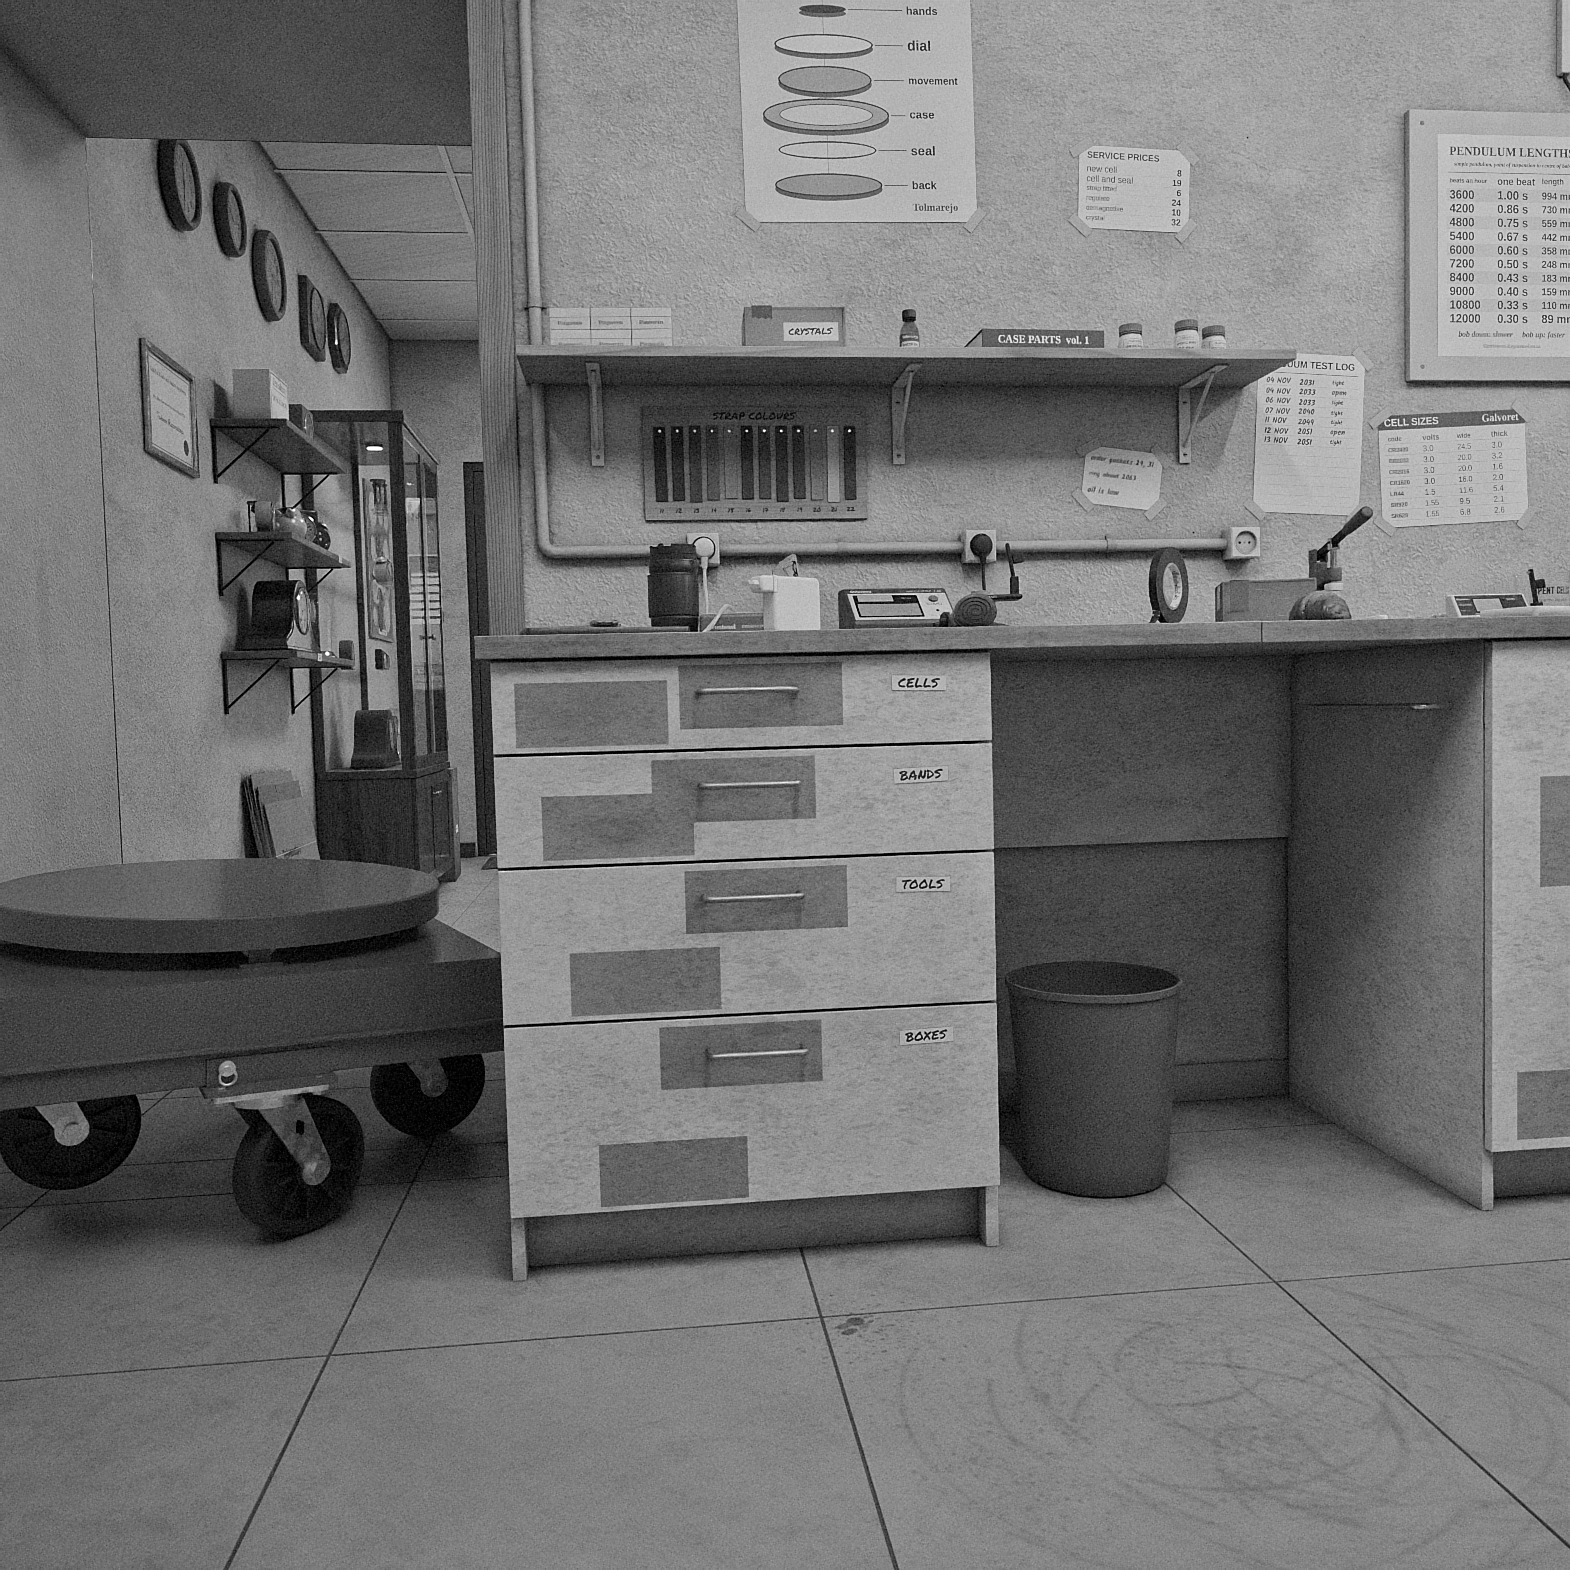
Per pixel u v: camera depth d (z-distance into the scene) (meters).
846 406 2.413
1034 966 2.262
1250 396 2.498
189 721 3.763
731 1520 1.267
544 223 2.337
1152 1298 1.712
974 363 2.271
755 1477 1.337
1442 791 2.037
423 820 5.388
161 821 3.520
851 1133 1.836
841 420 2.406
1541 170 2.525
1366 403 2.525
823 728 1.805
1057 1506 1.276
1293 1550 1.201
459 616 7.174
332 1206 2.032
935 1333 1.632
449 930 2.321
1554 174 2.528
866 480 2.417
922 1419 1.437
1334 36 2.484
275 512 4.330
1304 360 2.506
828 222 2.394
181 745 3.691
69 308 2.921
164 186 3.657
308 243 5.351
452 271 6.008
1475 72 2.519
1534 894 1.936
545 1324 1.683
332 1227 2.022
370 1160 2.324
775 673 1.794
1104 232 2.452
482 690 7.228
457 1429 1.441
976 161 2.419
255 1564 1.219
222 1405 1.504
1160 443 2.483
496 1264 1.870
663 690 1.778
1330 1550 1.200
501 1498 1.312
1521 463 2.565
